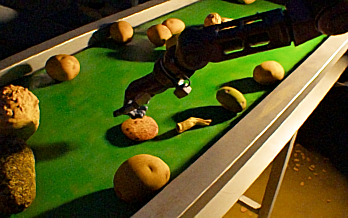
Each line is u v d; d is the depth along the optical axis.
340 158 1.892
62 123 0.797
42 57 0.988
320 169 1.824
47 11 3.684
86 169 0.682
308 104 1.105
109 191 0.639
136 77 0.965
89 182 0.655
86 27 1.121
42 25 2.249
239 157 0.648
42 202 0.611
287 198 1.666
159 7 1.305
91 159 0.705
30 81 0.945
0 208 0.544
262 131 0.707
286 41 0.595
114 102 0.868
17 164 0.579
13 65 0.921
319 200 1.653
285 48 1.131
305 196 1.674
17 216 0.582
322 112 2.245
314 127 2.117
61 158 0.705
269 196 1.229
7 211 0.550
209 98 0.888
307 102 1.114
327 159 1.881
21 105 0.674
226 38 0.605
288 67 1.027
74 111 0.835
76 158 0.707
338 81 1.537
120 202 0.619
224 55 0.627
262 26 0.586
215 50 0.622
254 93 0.910
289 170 1.821
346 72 1.494
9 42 3.057
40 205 0.605
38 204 0.607
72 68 0.910
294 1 0.580
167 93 0.903
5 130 0.663
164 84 0.677
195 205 0.569
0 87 0.930
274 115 0.751
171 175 0.675
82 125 0.793
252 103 0.873
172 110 0.844
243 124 0.725
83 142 0.747
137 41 1.149
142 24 1.281
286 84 0.855
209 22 1.166
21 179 0.561
